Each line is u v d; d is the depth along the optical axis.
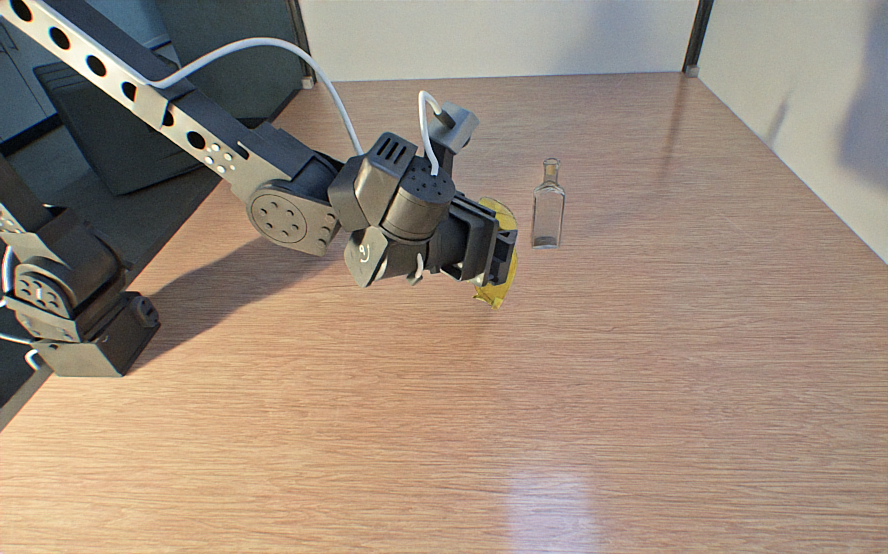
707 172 0.956
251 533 0.462
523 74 1.455
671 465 0.495
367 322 0.675
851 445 0.503
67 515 0.483
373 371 0.607
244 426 0.554
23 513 0.487
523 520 0.460
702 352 0.607
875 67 0.741
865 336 0.615
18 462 0.531
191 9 2.684
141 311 0.636
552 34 1.379
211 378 0.610
